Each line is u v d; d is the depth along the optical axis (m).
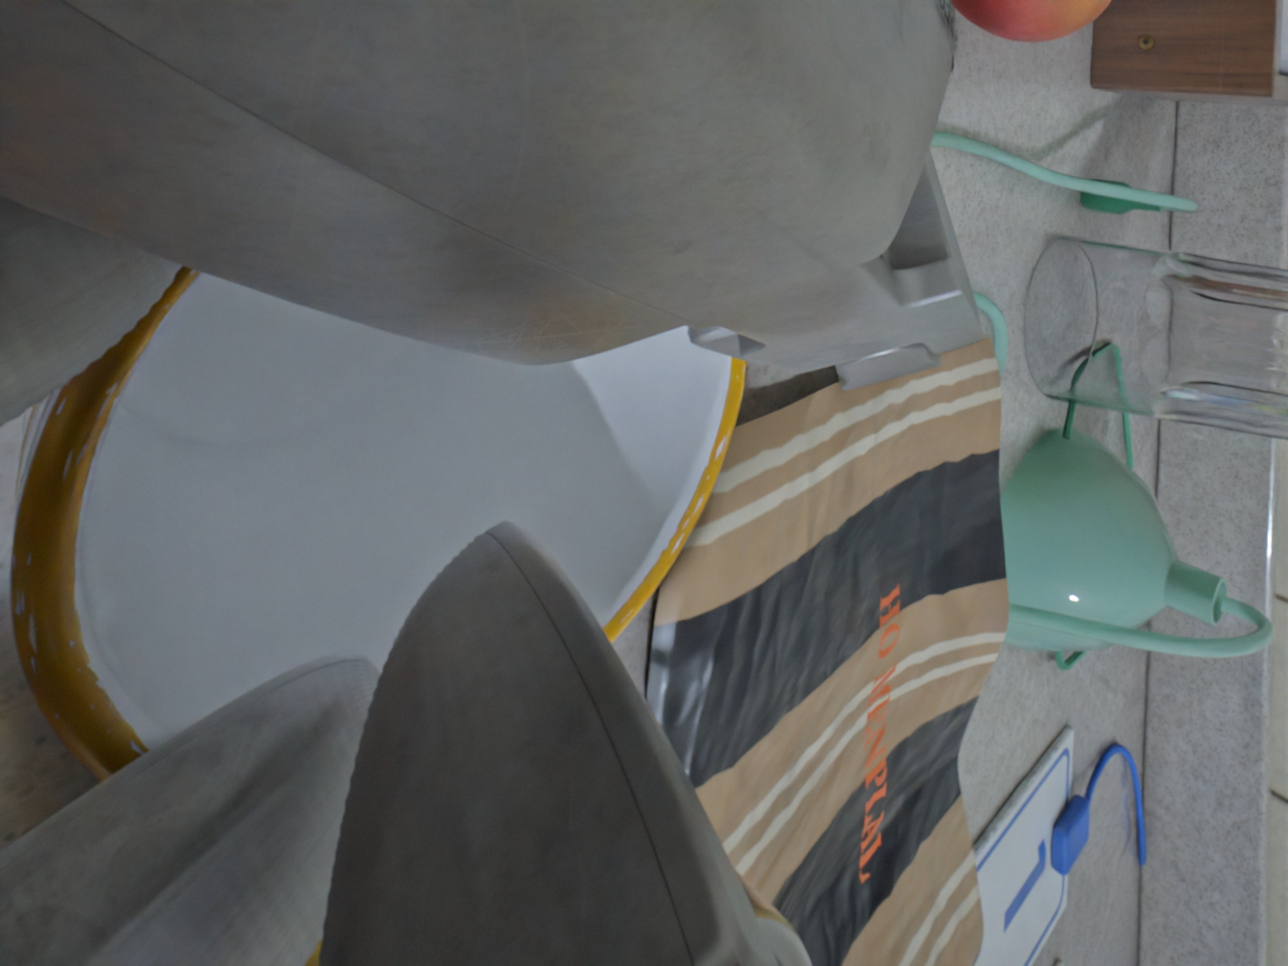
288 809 0.065
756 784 0.238
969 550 0.315
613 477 0.125
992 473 0.325
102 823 0.061
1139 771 0.514
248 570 0.108
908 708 0.307
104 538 0.090
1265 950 0.473
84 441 0.067
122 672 0.075
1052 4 0.279
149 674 0.079
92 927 0.056
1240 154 0.514
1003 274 0.368
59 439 0.067
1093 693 0.457
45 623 0.066
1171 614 0.514
